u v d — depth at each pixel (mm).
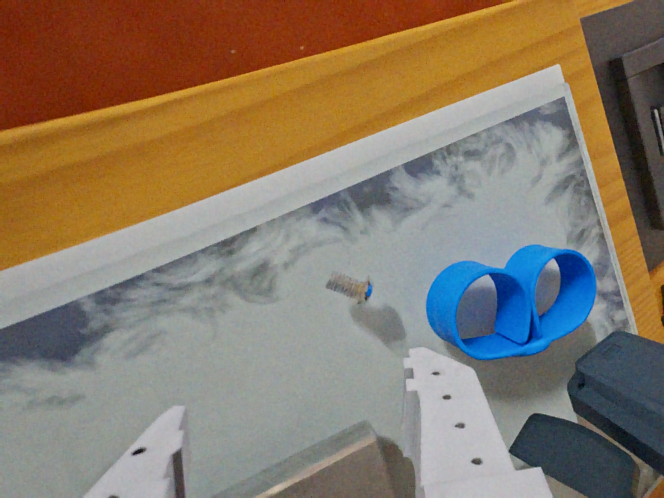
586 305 207
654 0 400
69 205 127
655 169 398
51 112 744
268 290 148
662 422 181
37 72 733
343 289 156
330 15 972
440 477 70
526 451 203
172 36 820
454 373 102
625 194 267
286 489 143
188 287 135
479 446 78
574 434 199
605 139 252
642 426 187
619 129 388
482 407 90
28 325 117
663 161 429
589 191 233
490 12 201
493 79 205
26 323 117
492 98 205
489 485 58
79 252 128
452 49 192
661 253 441
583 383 226
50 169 124
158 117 136
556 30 224
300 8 937
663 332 304
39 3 729
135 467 70
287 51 930
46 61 737
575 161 225
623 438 197
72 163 127
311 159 161
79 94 760
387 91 177
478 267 178
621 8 376
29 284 124
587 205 233
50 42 738
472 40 197
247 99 149
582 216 232
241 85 148
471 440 80
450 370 103
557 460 195
